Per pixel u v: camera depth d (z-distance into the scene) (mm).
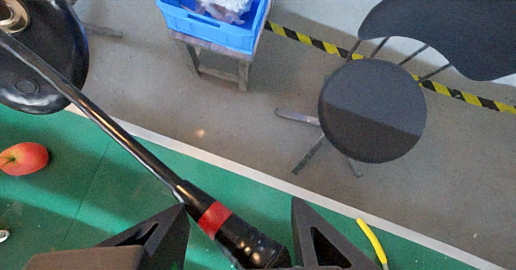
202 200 128
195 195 129
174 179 134
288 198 584
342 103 875
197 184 580
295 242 124
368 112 877
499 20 646
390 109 880
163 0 845
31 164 528
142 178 577
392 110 879
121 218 566
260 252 116
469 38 694
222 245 121
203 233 568
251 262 115
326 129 875
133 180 576
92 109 148
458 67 756
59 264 81
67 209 564
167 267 103
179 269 117
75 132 584
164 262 100
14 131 579
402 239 583
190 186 132
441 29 709
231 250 120
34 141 578
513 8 630
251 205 579
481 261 583
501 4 632
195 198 128
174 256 112
